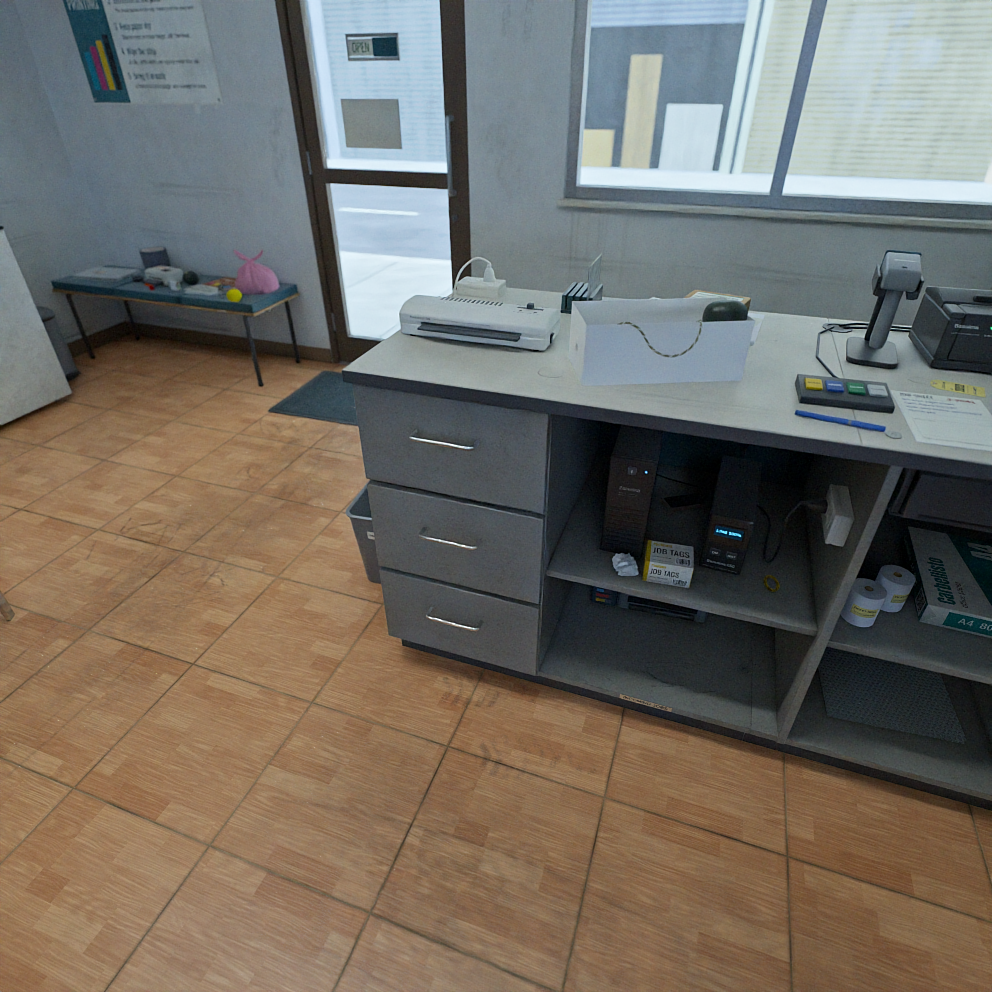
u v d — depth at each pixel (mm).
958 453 984
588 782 1480
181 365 3644
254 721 1624
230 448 2824
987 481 988
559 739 1577
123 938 1215
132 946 1204
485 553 1436
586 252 2842
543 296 1697
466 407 1238
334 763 1524
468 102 2674
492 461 1288
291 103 2931
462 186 2870
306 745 1565
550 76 2521
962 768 1399
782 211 2475
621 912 1250
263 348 3771
